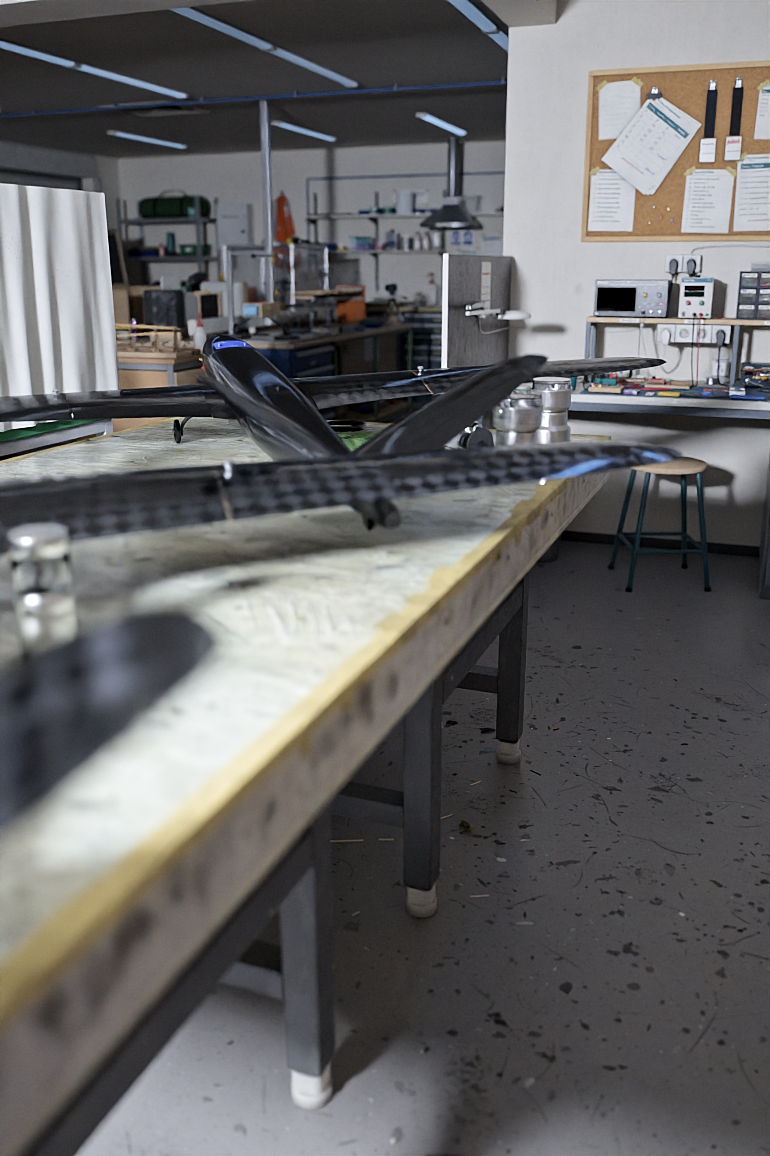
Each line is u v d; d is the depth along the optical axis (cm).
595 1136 151.3
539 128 433.4
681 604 389.6
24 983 61.7
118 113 755.5
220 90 659.9
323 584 139.0
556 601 393.7
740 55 400.3
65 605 110.4
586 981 184.7
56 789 40.3
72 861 74.5
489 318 421.2
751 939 195.8
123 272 940.7
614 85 417.6
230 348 254.9
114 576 142.9
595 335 441.3
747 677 320.5
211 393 237.5
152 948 75.5
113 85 637.8
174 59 558.9
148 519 127.3
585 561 446.4
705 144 411.6
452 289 365.4
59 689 45.7
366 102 712.6
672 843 228.8
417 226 989.2
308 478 139.7
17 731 45.2
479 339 408.8
